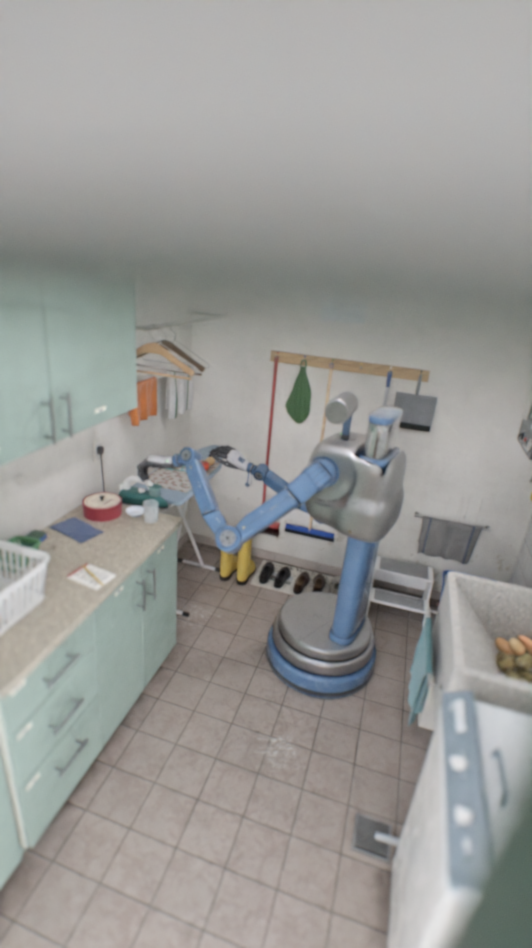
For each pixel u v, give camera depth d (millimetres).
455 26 58
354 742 2307
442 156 63
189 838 1857
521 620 2103
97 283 123
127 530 2242
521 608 2084
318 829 1925
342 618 2468
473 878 302
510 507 3056
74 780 1887
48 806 1741
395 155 64
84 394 1845
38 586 1684
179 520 2369
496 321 99
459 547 3190
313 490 2111
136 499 2541
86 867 1737
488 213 63
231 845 1846
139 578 2109
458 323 101
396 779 2148
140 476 2326
